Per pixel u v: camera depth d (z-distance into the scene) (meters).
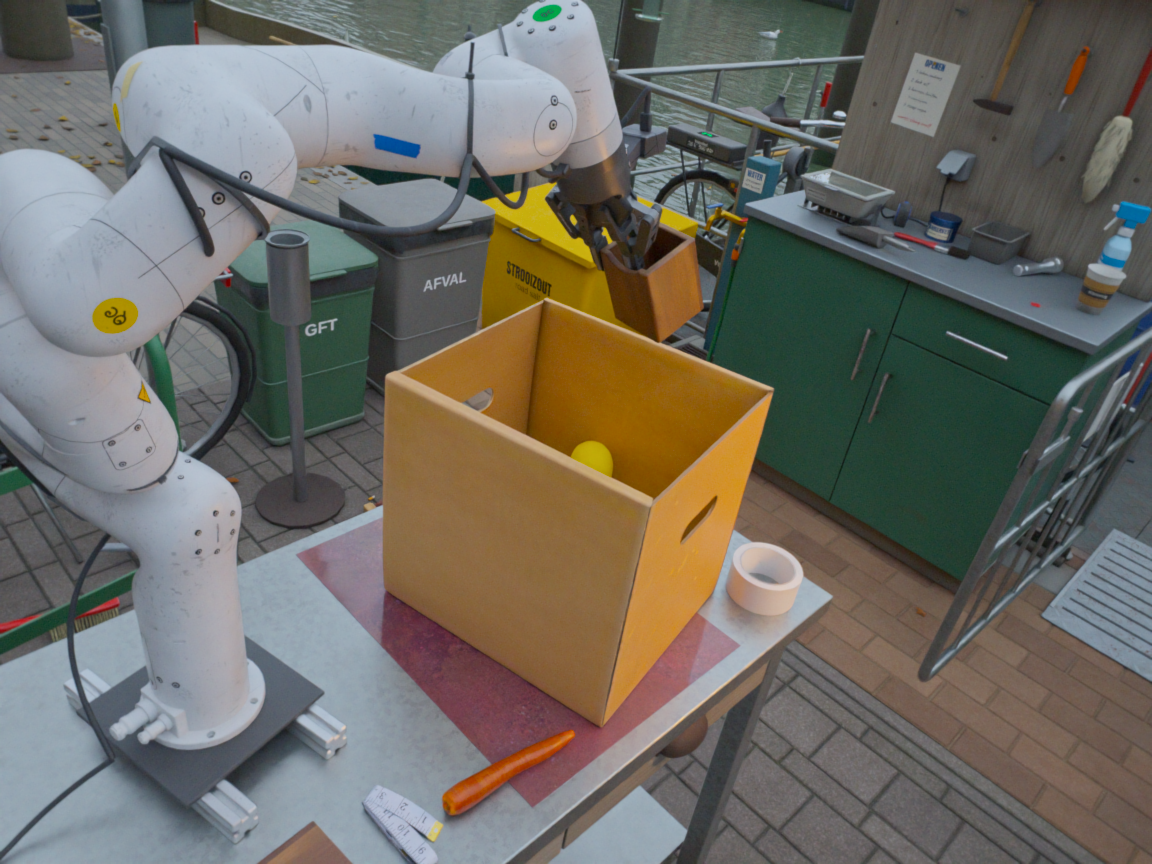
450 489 0.992
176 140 0.507
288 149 0.547
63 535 2.259
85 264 0.506
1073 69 2.318
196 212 0.516
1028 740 2.201
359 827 0.882
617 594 0.907
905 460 2.583
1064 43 2.356
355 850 0.861
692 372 1.111
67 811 0.857
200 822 0.865
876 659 2.372
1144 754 2.211
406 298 2.879
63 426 0.633
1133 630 2.594
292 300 2.210
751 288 2.793
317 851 0.778
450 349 1.061
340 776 0.927
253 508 2.567
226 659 0.871
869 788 2.019
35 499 2.480
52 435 0.643
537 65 0.733
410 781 0.932
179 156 0.498
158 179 0.506
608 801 1.091
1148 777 2.150
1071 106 2.389
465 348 1.087
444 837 0.884
